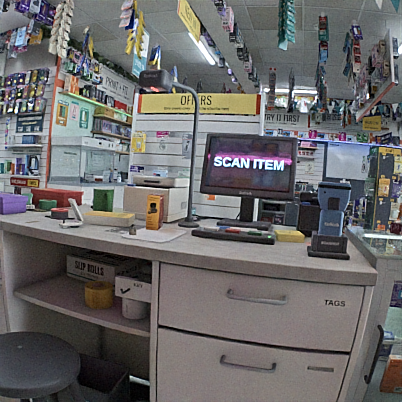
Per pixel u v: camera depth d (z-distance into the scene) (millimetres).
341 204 741
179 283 746
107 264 1112
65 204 1326
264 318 697
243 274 707
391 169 3032
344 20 3060
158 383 776
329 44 3776
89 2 3039
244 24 3533
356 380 661
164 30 3842
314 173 7202
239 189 1137
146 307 902
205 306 732
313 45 3894
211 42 3556
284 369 688
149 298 771
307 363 673
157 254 736
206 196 2600
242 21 3458
